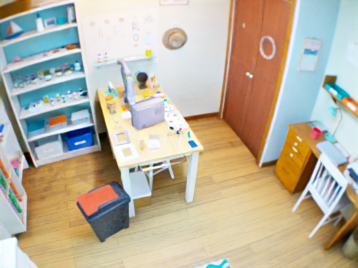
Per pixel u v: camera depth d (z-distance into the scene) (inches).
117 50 106.25
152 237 100.41
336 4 61.89
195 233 100.97
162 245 98.04
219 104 146.58
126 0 89.44
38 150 121.38
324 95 93.08
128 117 99.01
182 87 131.81
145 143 89.73
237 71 119.23
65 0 74.76
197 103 142.17
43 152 123.27
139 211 108.49
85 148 129.48
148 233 101.61
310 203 107.97
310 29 70.47
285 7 69.79
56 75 99.94
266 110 107.03
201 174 121.06
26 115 105.68
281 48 82.61
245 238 98.44
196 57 120.01
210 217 105.55
